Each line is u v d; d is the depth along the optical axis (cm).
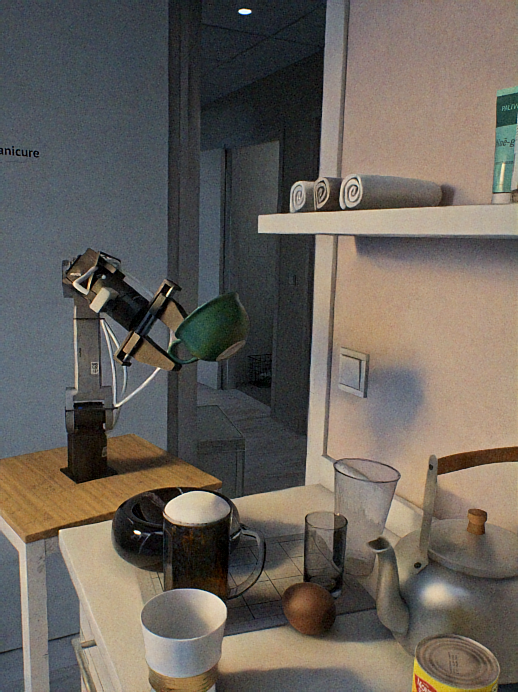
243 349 590.0
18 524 104.9
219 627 61.8
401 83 100.2
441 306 94.9
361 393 112.9
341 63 112.6
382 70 104.3
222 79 470.9
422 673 55.8
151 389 209.7
